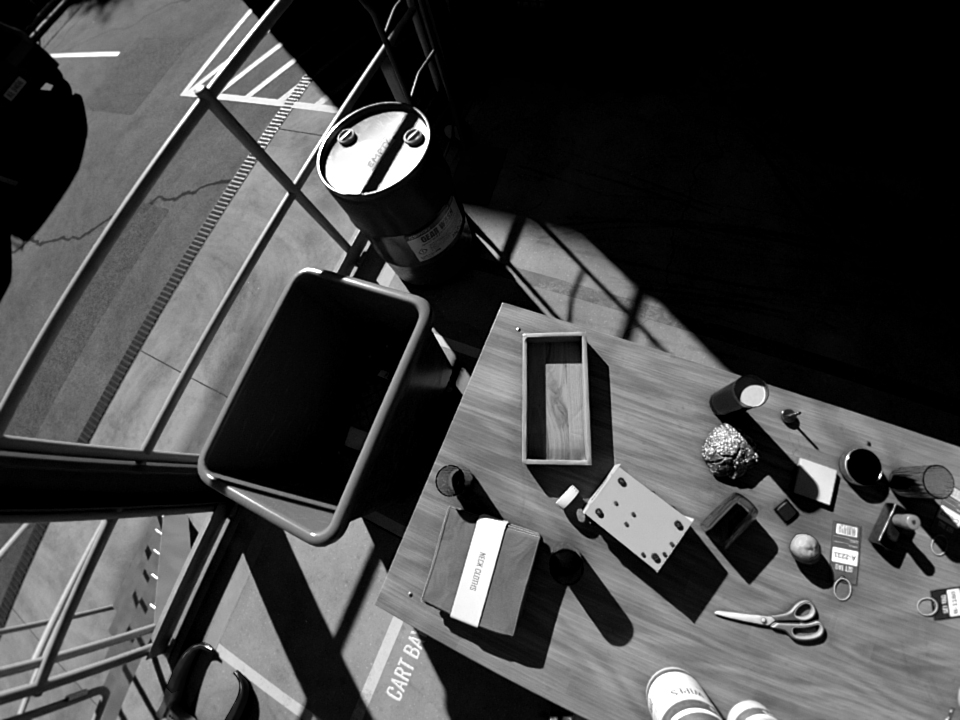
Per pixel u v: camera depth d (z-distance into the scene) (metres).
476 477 0.906
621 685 0.726
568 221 2.058
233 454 1.317
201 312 3.836
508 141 2.304
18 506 1.023
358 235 2.153
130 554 3.164
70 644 3.001
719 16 2.336
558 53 2.468
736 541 0.768
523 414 0.879
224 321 3.741
